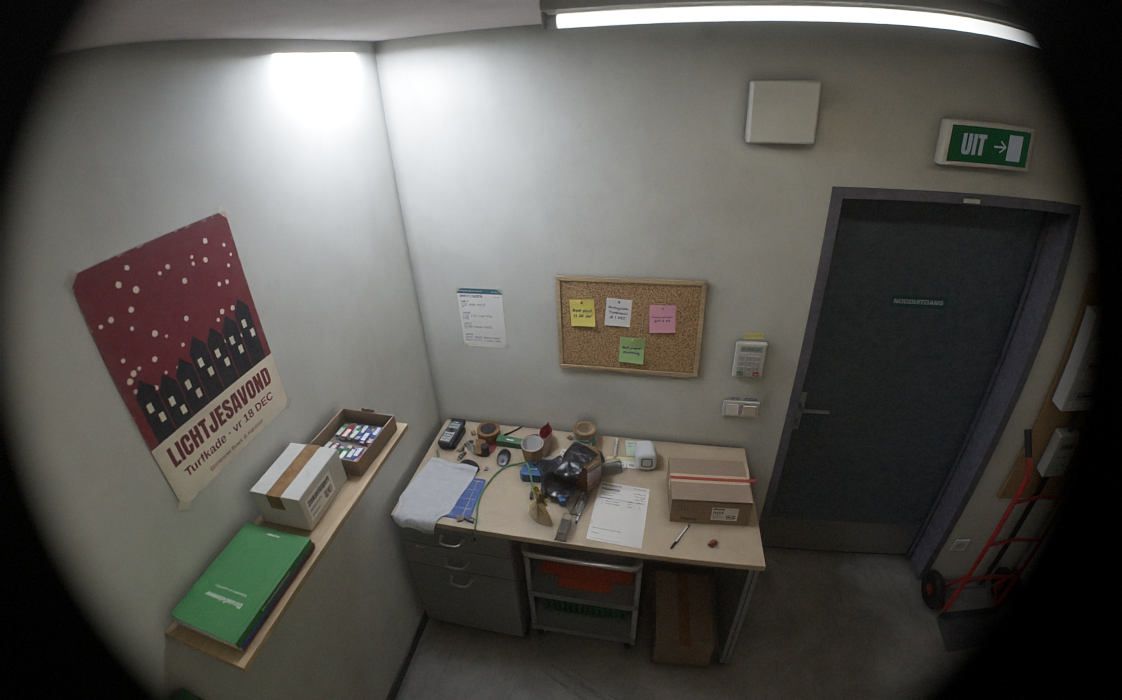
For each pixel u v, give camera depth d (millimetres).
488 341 2214
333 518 1275
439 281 2126
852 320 1965
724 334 1950
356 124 1664
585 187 1804
